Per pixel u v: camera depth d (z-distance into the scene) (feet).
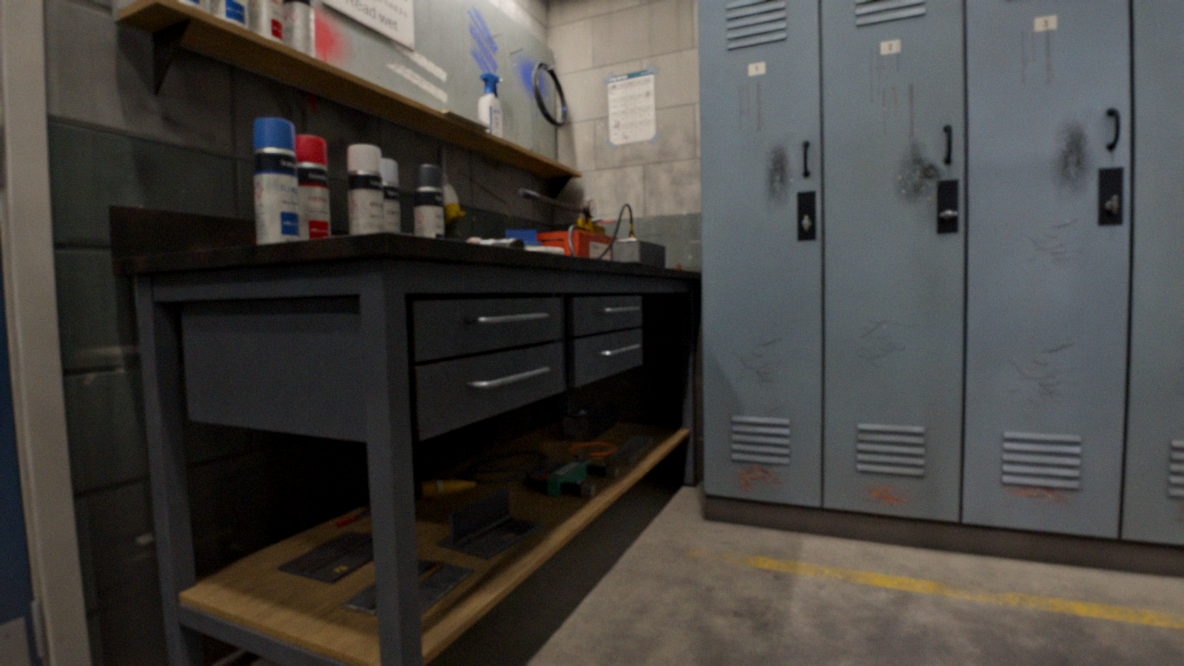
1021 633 4.134
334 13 4.779
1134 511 4.790
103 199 3.389
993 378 5.187
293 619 3.215
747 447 6.164
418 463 5.988
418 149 5.980
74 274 3.256
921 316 5.405
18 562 3.004
